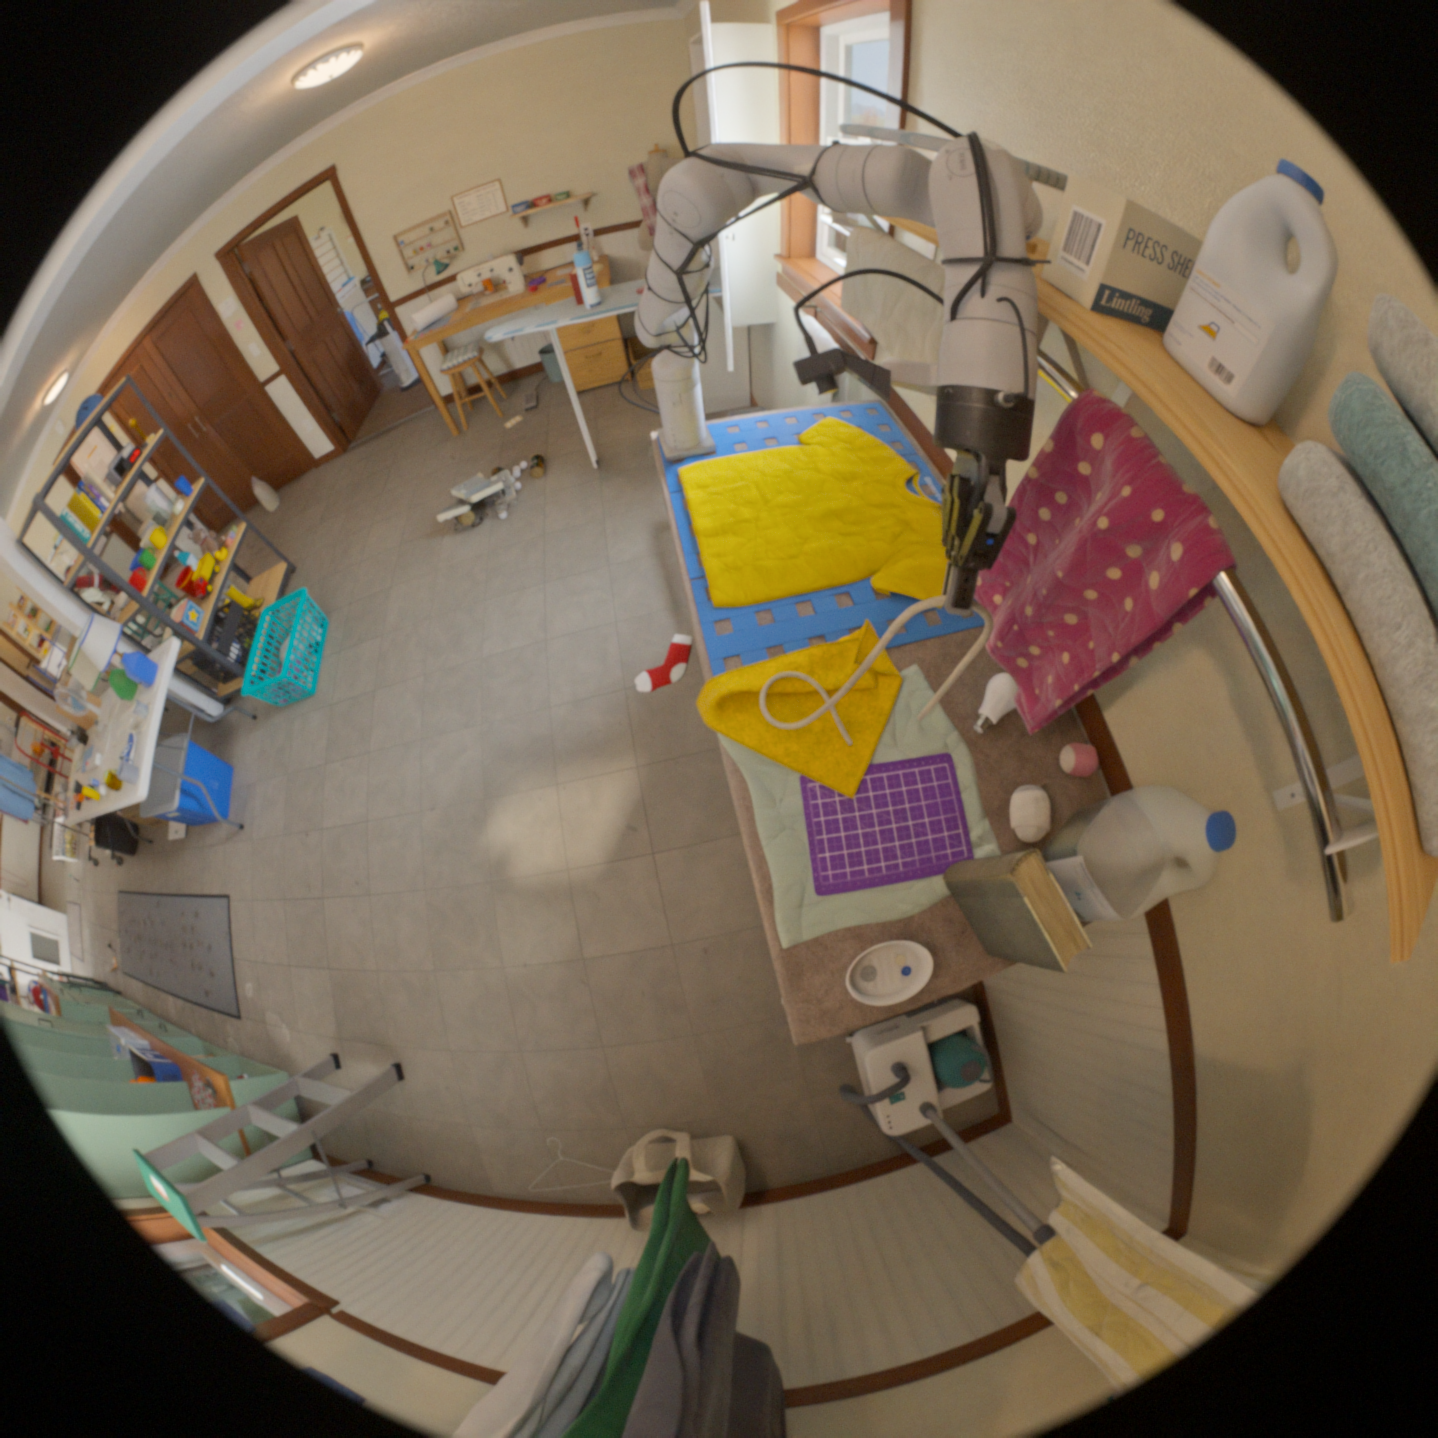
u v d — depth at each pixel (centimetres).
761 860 62.8
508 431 255.1
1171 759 48.9
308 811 157.2
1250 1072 23.8
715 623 79.1
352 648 192.3
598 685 176.1
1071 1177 19.4
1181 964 44.1
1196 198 15.0
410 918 139.4
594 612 190.3
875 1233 64.8
